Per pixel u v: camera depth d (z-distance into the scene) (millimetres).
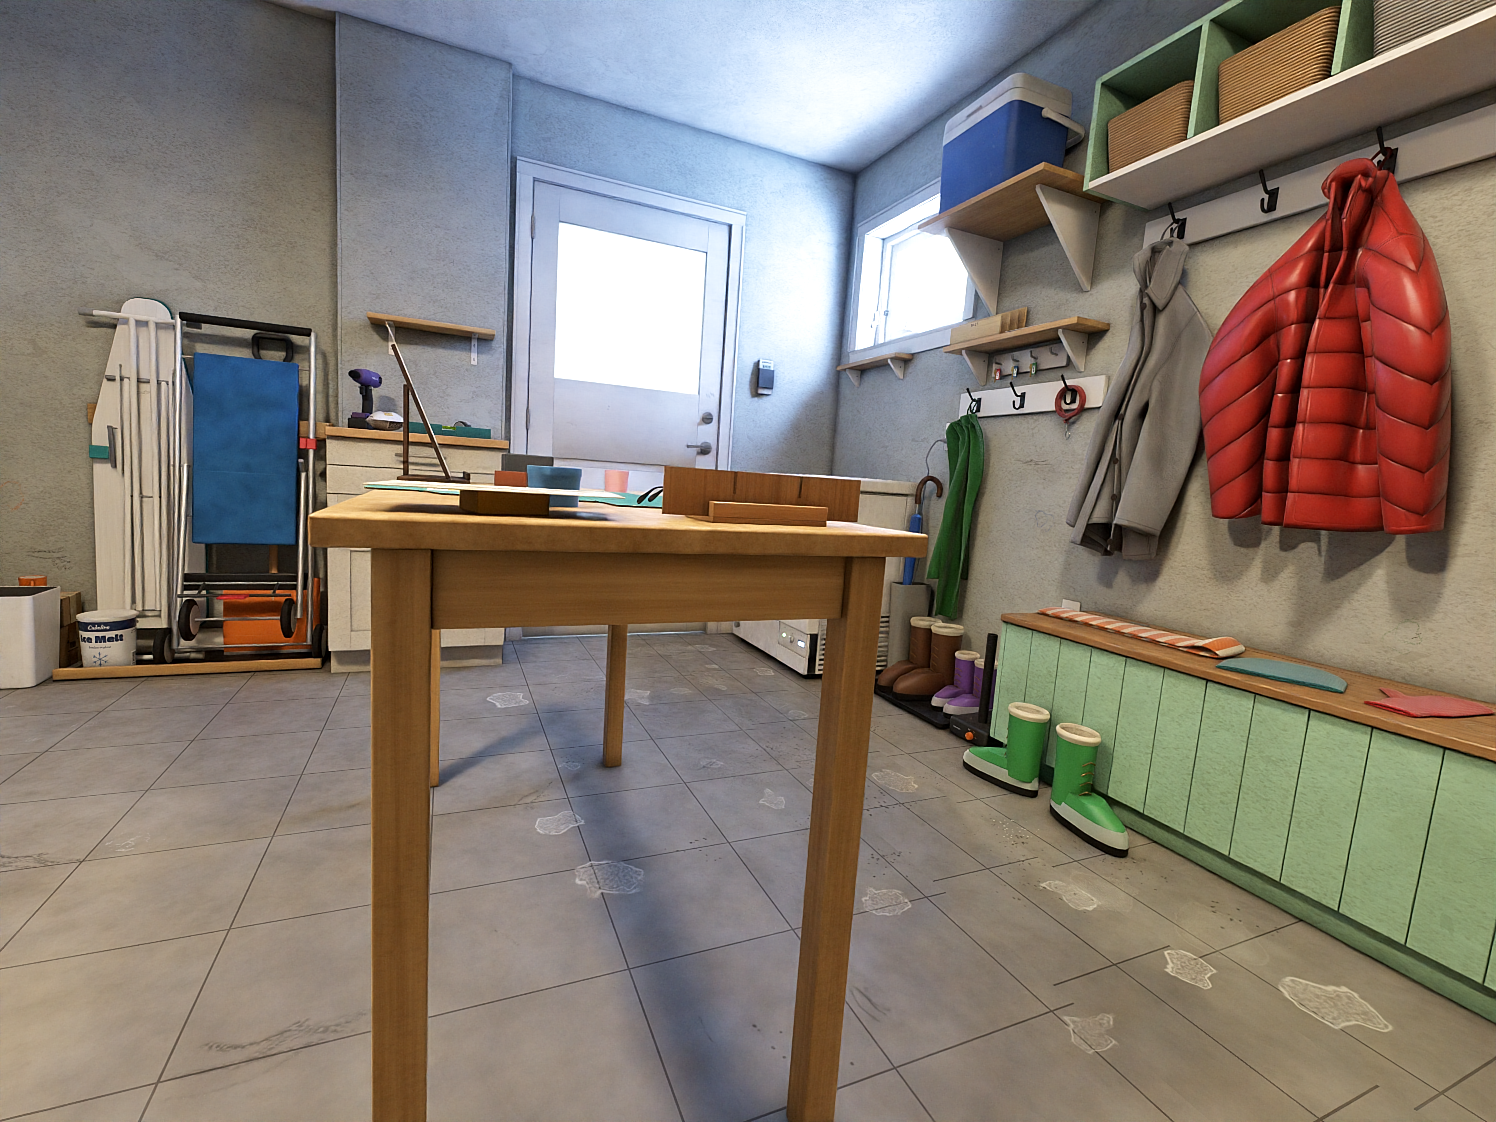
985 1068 943
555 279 2963
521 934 1151
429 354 2738
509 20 2452
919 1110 872
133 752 1730
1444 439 1315
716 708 2353
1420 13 1261
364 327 2634
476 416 2841
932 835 1576
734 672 2810
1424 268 1294
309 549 2531
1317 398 1468
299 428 2537
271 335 2559
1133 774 1631
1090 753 1633
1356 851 1231
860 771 767
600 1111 842
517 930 1160
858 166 3387
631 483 3229
